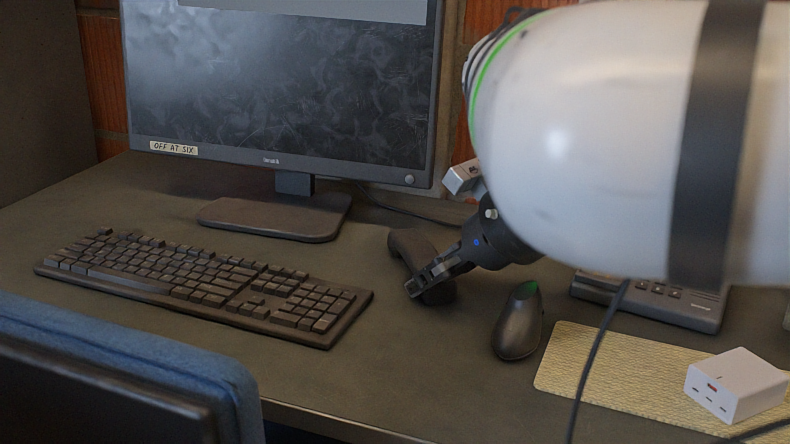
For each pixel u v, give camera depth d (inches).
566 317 37.04
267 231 43.99
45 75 53.08
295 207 46.96
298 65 42.33
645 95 10.60
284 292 36.86
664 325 36.64
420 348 34.18
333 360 33.11
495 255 33.55
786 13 11.41
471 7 46.04
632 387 31.71
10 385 25.62
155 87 45.27
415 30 39.90
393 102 41.53
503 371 32.75
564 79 11.01
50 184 55.31
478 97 15.02
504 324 33.36
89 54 57.46
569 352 33.96
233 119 44.55
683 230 10.89
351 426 29.48
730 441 13.27
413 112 41.40
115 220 45.75
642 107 10.58
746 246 11.25
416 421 29.53
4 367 25.21
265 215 45.71
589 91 10.76
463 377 32.27
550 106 11.01
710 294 36.99
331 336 33.96
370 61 41.12
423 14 39.48
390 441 29.08
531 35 12.59
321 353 33.57
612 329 36.16
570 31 11.60
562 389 31.44
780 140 10.52
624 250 11.49
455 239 44.79
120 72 57.14
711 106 10.32
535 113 11.15
